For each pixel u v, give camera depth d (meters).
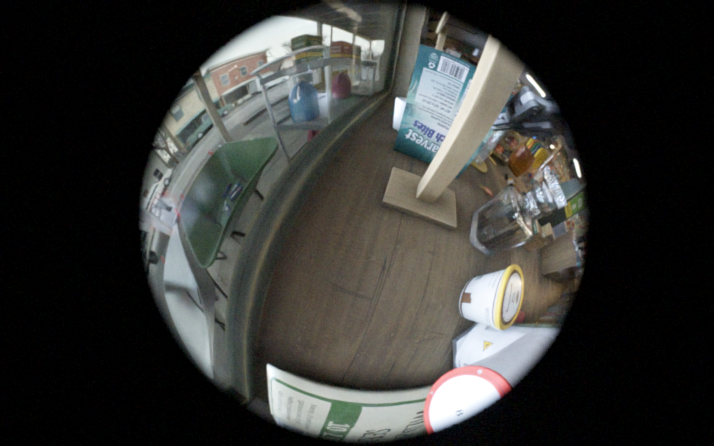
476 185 0.313
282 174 0.216
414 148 0.294
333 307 0.178
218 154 0.451
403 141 0.289
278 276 0.188
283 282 0.185
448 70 0.083
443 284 0.200
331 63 0.222
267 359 0.102
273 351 0.118
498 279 0.116
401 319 0.174
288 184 0.206
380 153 0.317
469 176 0.325
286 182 0.208
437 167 0.166
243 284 0.131
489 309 0.101
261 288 0.155
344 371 0.121
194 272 0.169
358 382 0.107
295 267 0.199
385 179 0.282
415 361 0.132
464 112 0.084
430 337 0.156
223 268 0.629
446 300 0.187
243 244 0.157
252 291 0.131
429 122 0.213
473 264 0.216
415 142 0.277
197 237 0.243
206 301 0.153
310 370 0.112
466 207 0.273
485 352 0.067
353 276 0.202
